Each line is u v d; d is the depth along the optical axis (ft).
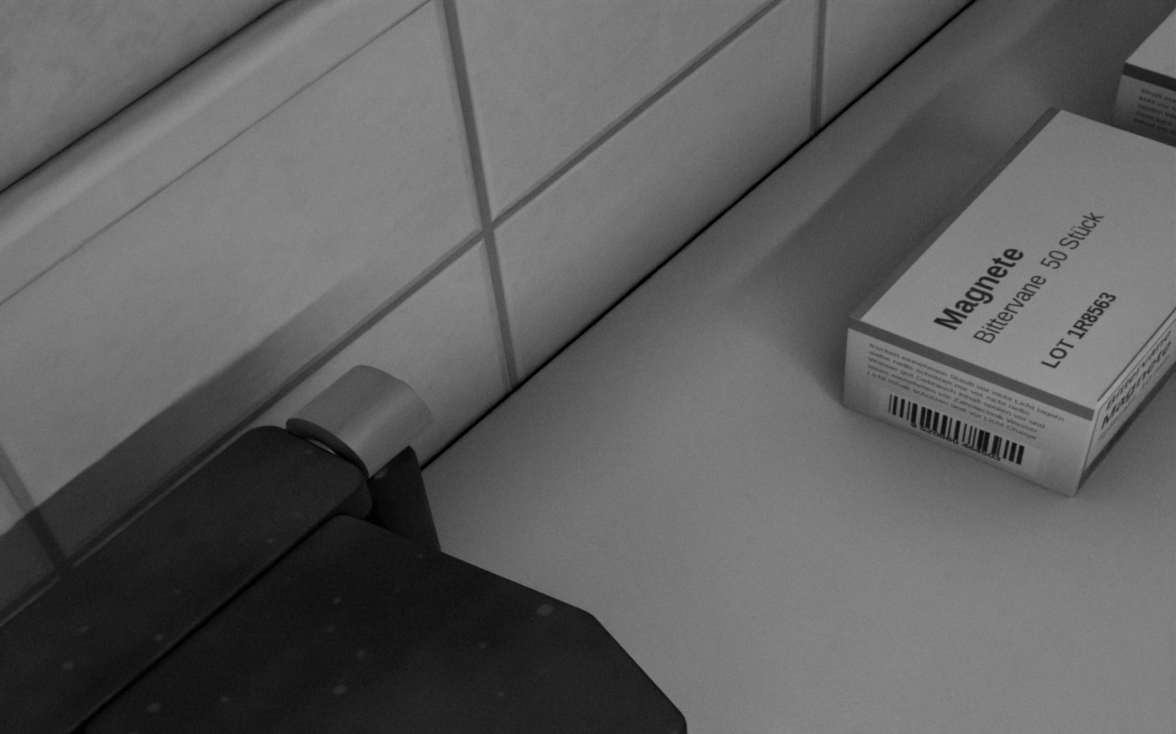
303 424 1.473
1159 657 1.839
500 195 1.851
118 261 1.488
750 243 2.188
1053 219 1.973
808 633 1.873
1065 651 1.847
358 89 1.595
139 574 1.402
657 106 1.985
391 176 1.699
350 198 1.671
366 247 1.730
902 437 2.011
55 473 1.574
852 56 2.266
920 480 1.977
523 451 2.023
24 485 1.553
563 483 1.996
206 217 1.539
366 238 1.722
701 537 1.947
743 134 2.166
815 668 1.849
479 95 1.732
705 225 2.220
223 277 1.598
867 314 1.907
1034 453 1.927
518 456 2.020
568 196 1.950
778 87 2.166
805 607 1.891
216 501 1.439
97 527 1.658
